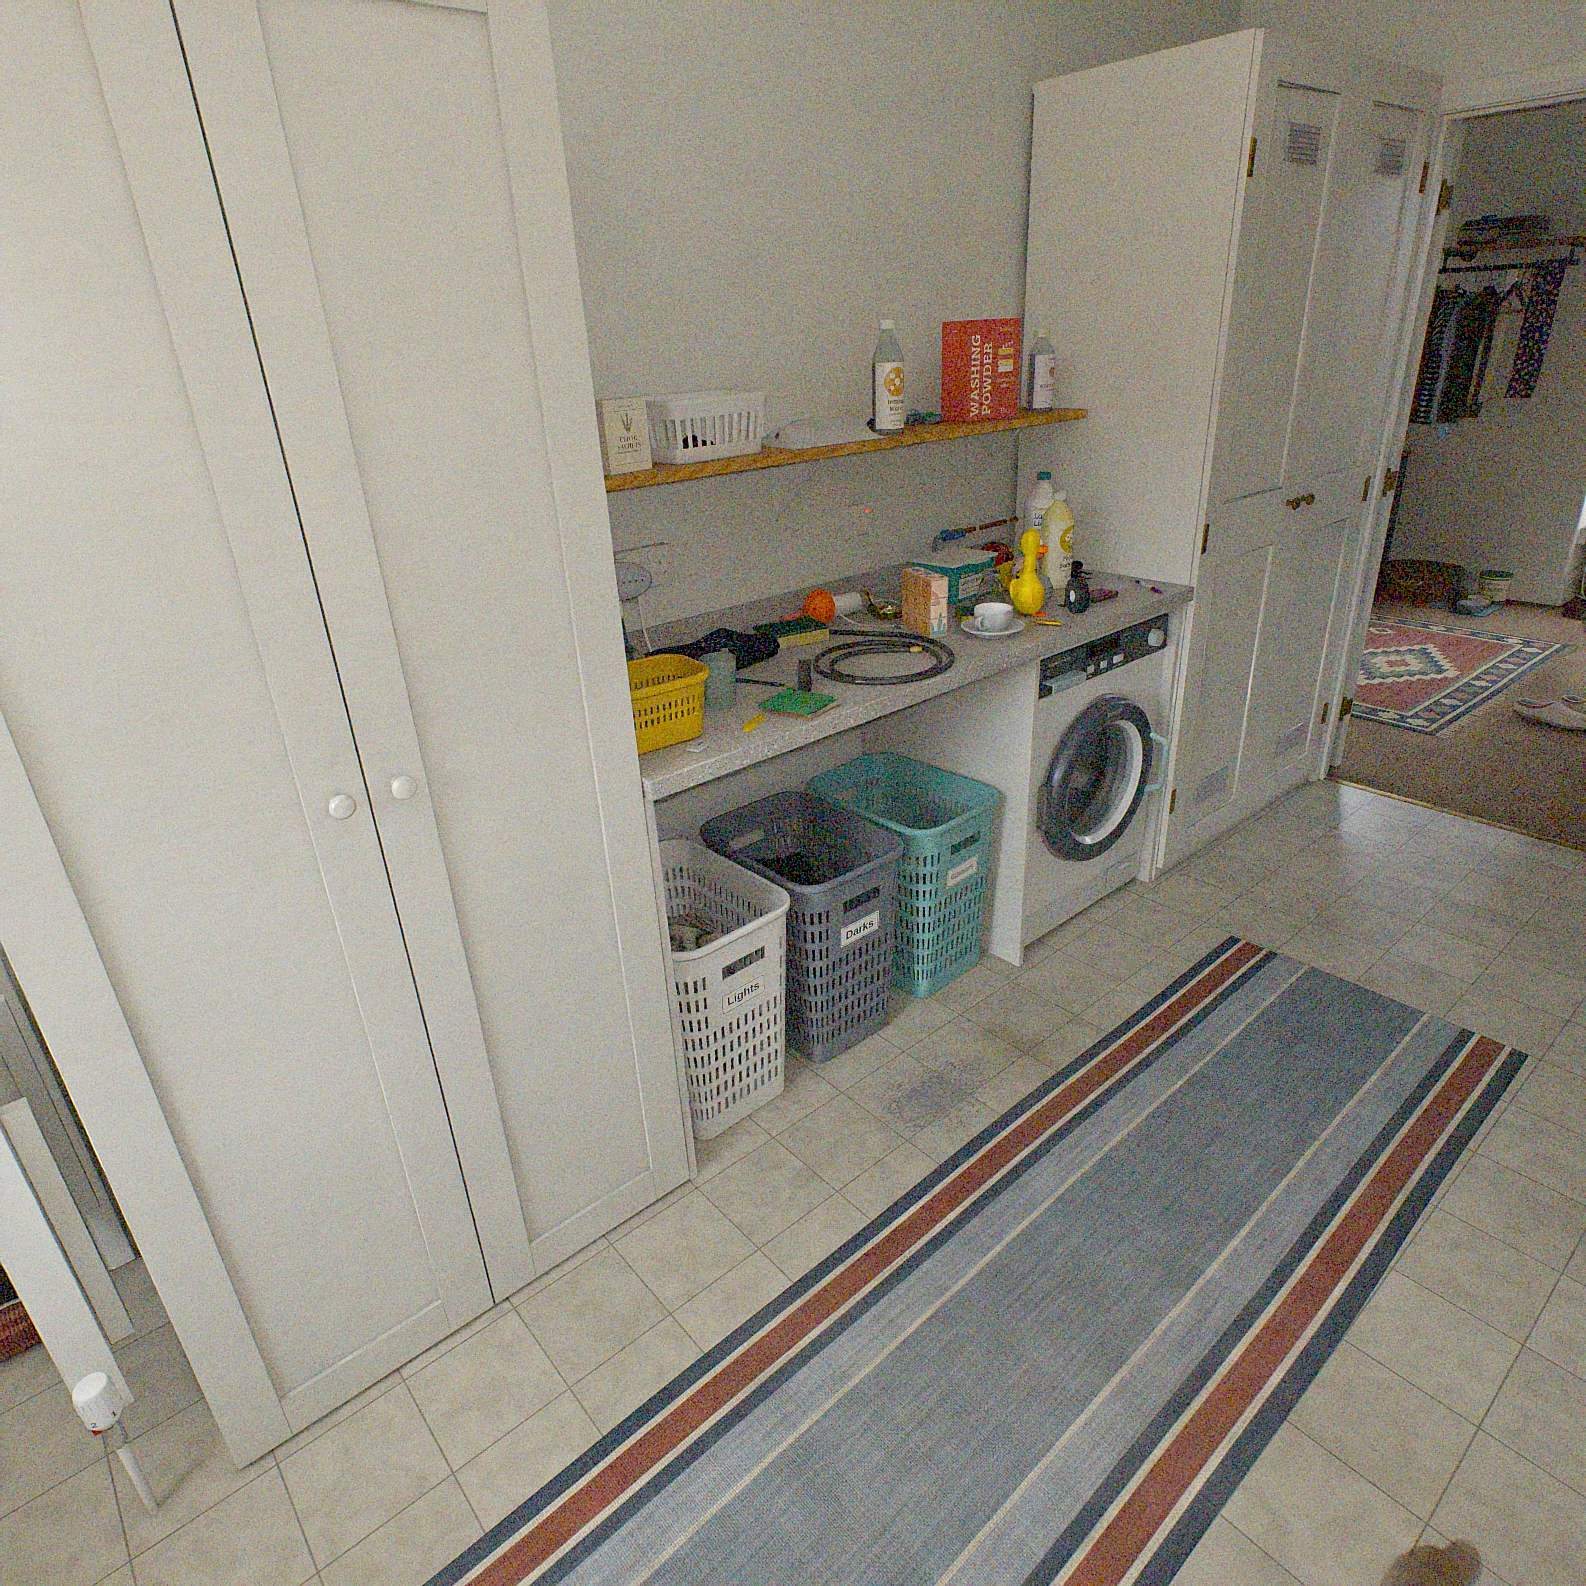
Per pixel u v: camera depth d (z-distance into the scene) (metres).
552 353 1.350
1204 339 2.413
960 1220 1.908
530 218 1.281
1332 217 2.531
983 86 2.468
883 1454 1.520
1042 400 2.625
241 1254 1.444
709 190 2.075
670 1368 1.667
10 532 1.041
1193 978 2.561
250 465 1.157
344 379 1.202
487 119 1.222
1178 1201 1.924
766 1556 1.402
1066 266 2.625
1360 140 2.511
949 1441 1.533
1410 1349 1.637
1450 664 4.626
